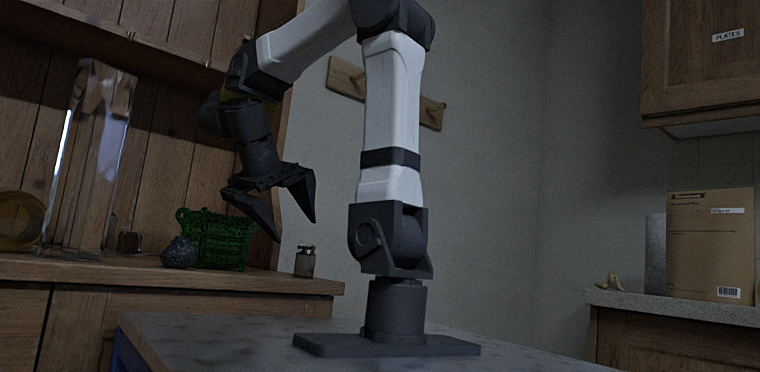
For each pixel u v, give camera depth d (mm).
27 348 531
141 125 1008
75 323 562
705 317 1041
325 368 394
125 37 829
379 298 497
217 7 1131
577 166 1999
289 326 595
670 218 1208
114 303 590
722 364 1043
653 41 1551
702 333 1073
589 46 2062
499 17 1968
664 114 1508
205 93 1089
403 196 527
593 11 2079
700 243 1122
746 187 1092
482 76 1871
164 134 1038
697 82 1440
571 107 2069
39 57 896
